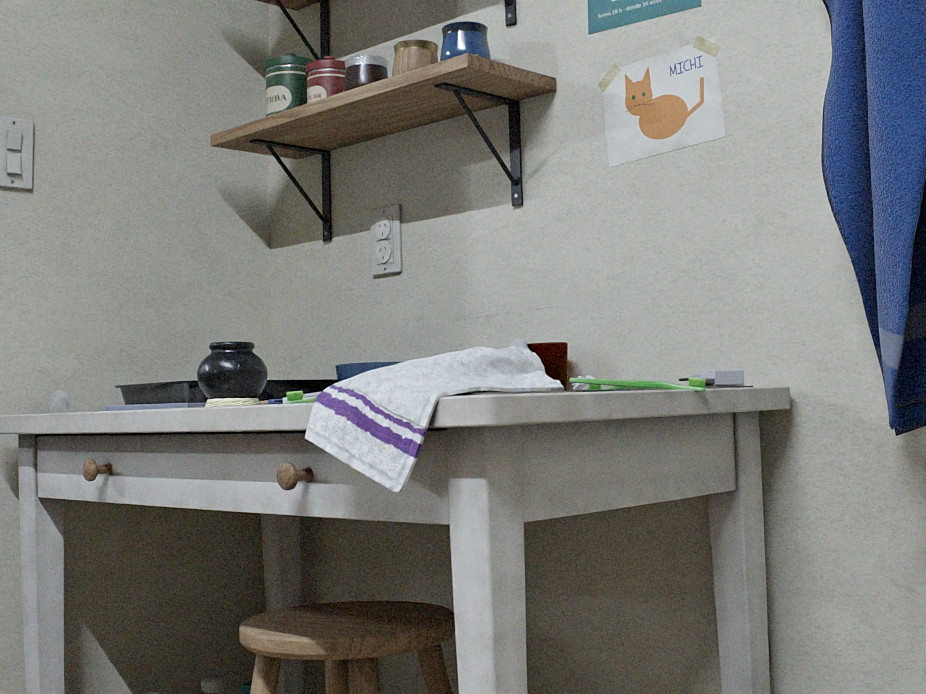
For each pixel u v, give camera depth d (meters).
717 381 1.508
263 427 1.340
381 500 1.266
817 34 1.579
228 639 2.183
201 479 1.490
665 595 1.696
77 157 2.041
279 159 2.149
